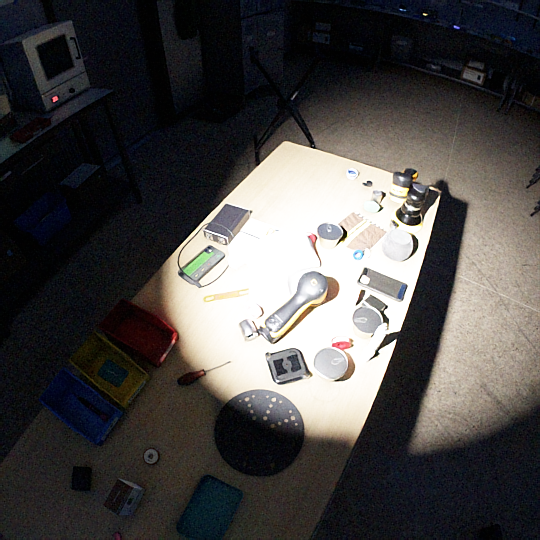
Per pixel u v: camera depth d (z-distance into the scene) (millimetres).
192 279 1028
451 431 1436
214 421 788
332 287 1030
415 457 1376
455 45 3863
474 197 2514
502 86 3811
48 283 2013
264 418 793
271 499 676
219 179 2623
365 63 4540
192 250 1129
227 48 2952
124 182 2389
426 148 2960
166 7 2437
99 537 603
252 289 1026
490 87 3683
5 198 1981
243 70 3076
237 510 660
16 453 704
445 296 1919
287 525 639
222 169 2709
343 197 1292
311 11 4431
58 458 710
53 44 1628
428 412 1503
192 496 657
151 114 3089
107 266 2092
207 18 2774
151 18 2378
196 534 623
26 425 1443
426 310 1863
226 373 866
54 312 1875
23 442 725
